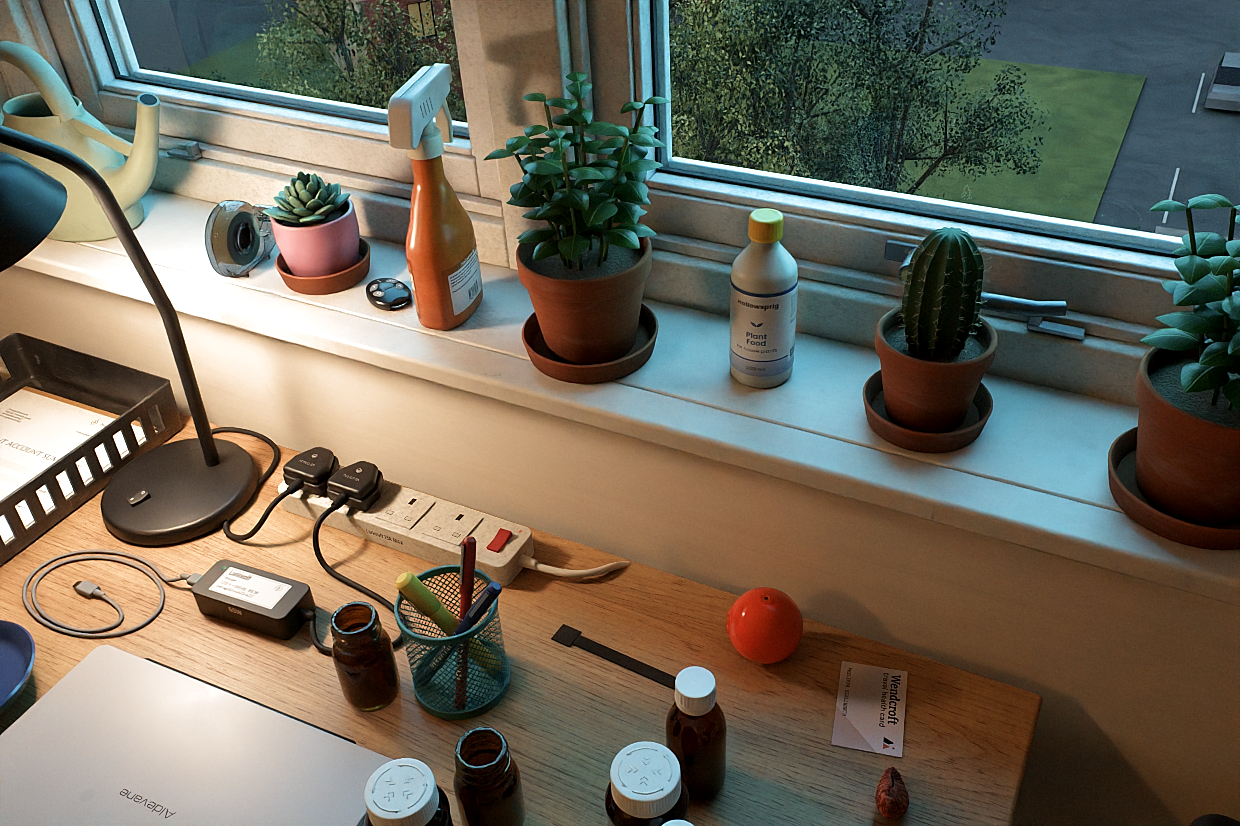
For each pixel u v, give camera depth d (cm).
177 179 129.3
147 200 129.4
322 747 85.3
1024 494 80.8
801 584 98.8
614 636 95.6
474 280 103.7
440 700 88.1
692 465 96.7
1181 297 70.1
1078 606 85.7
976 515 79.7
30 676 95.4
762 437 87.7
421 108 91.8
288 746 85.5
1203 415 72.7
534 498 109.8
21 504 112.9
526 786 84.0
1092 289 88.6
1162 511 77.5
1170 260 86.6
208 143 128.2
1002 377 92.7
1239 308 64.5
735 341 91.4
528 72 97.7
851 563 94.5
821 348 97.5
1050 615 87.5
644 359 96.0
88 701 90.1
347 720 89.8
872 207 96.4
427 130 94.1
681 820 68.4
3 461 118.8
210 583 99.4
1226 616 80.0
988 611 90.3
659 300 105.7
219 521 109.1
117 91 131.4
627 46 95.7
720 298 102.2
